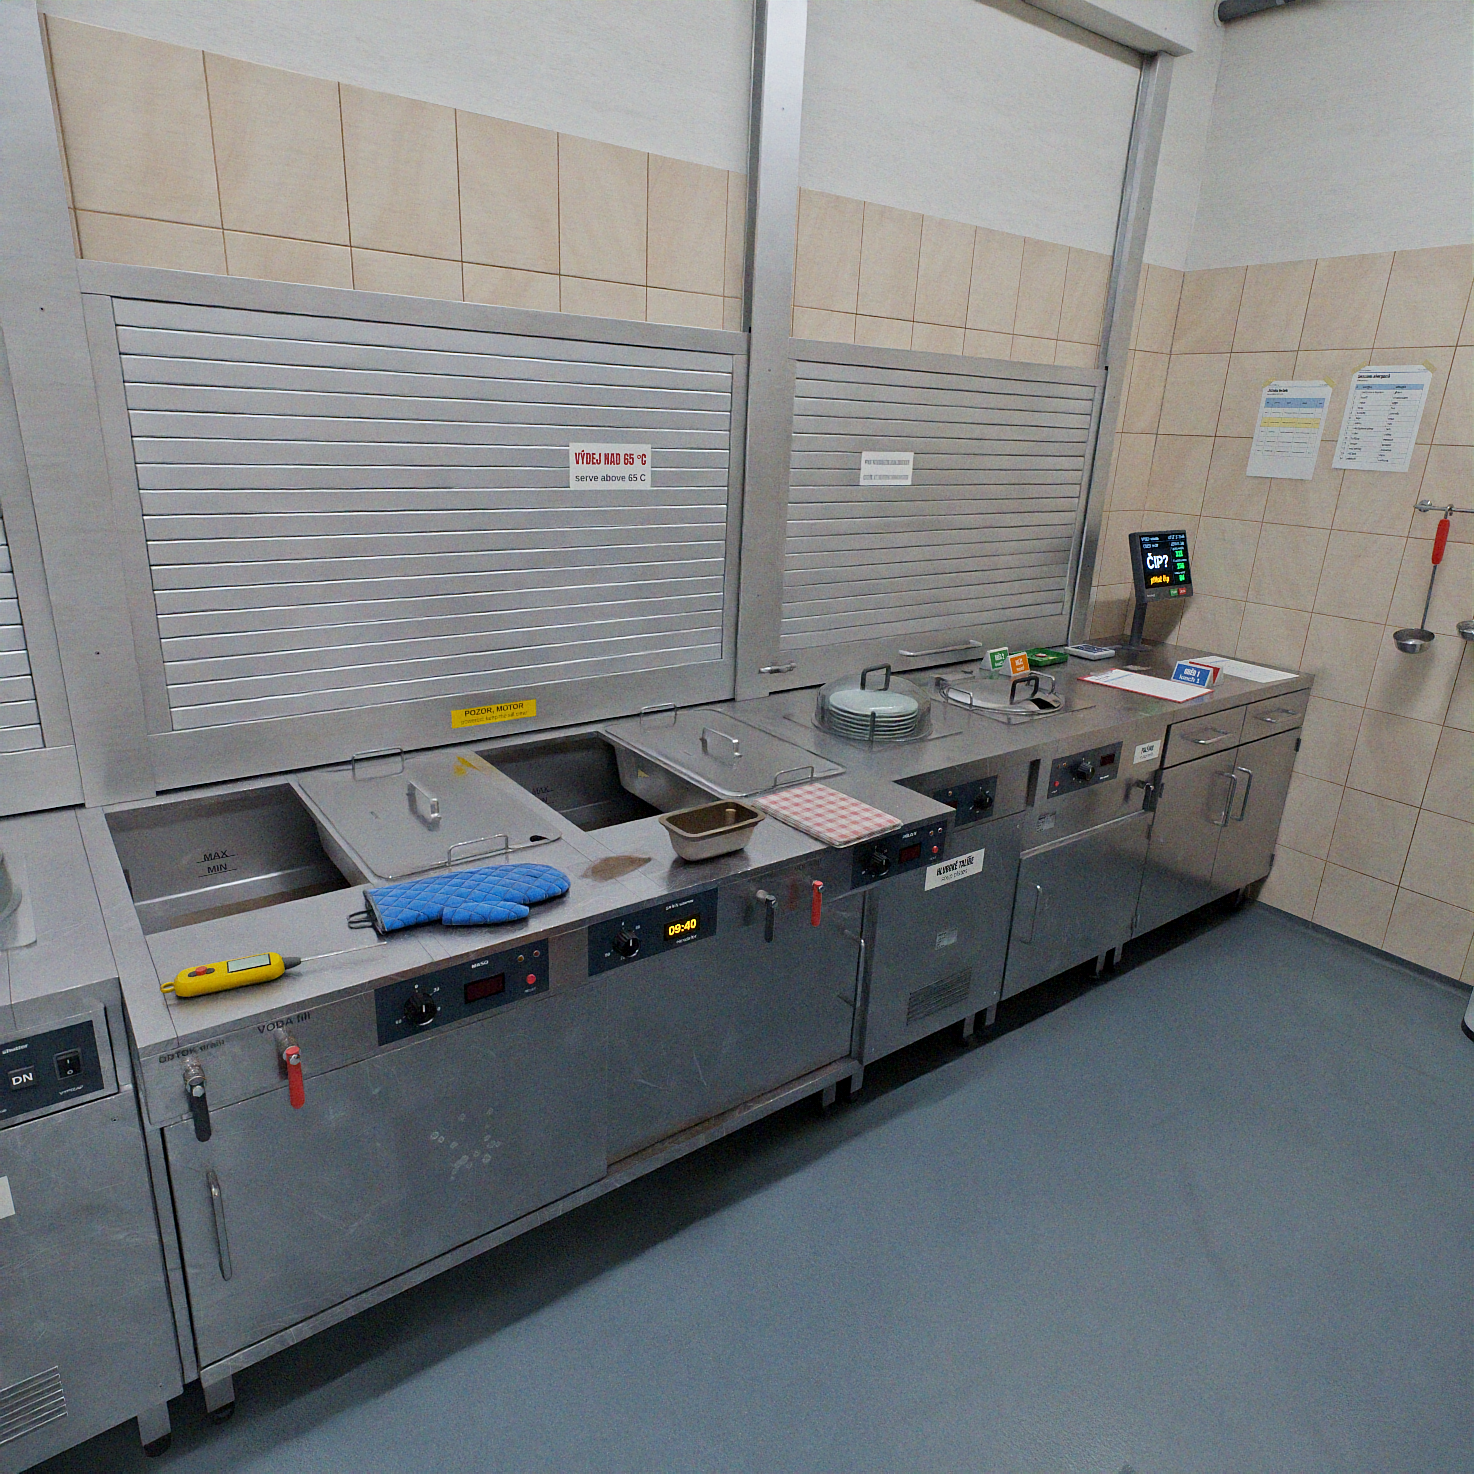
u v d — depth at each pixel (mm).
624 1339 1766
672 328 2209
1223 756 2956
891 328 2643
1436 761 2960
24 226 1502
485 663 2163
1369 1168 2266
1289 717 3067
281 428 1800
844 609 2770
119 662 1730
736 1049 2045
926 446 2789
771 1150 2234
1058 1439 1627
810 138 2342
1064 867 2583
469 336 1954
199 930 1377
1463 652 2865
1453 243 2747
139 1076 1198
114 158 1587
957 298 2756
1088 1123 2368
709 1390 1681
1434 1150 2334
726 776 2042
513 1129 1719
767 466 2452
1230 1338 1823
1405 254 2836
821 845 1740
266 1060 1222
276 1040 1223
